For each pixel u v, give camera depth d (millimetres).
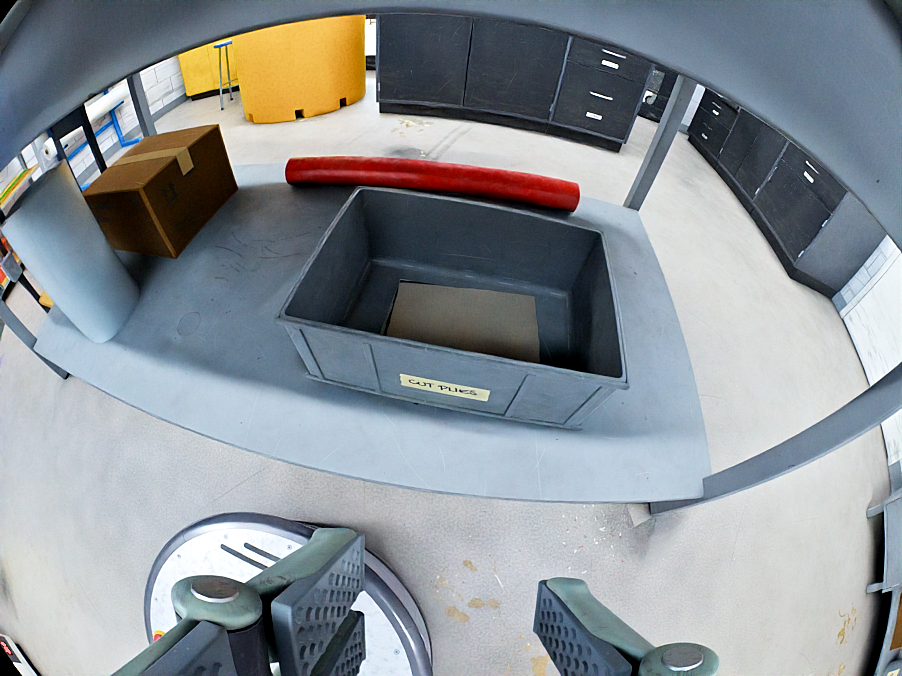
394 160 905
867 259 1097
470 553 645
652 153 900
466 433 581
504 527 684
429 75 1608
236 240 797
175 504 583
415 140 1637
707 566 619
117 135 1660
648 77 1402
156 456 636
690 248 1382
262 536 402
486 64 1527
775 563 591
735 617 512
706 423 870
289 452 522
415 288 732
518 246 693
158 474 611
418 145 1603
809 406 938
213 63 1998
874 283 1048
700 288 1222
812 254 1264
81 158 1332
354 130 1684
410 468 536
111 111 1432
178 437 681
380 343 439
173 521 557
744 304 1219
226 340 625
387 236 723
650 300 820
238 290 702
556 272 733
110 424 640
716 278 1285
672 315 800
